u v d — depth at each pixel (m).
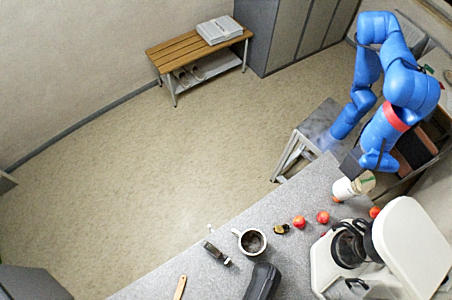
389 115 0.418
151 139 1.954
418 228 0.485
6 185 1.607
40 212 1.630
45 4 1.061
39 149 1.819
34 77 1.354
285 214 0.840
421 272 0.440
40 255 1.489
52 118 1.708
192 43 1.829
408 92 0.350
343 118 1.062
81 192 1.728
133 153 1.893
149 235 1.631
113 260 1.535
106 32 1.480
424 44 1.529
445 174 1.357
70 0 1.146
